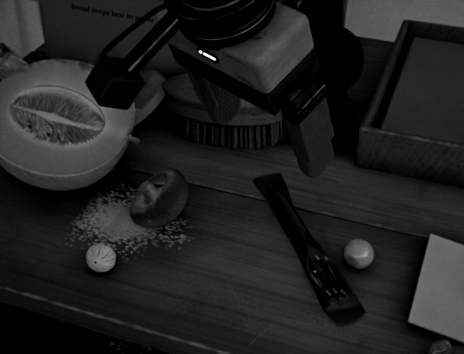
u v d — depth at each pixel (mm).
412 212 762
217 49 479
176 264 702
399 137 785
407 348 621
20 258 709
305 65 496
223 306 659
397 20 1143
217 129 849
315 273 687
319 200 778
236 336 632
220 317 649
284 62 476
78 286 679
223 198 781
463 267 688
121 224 747
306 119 508
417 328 638
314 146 531
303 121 506
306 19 474
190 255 712
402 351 618
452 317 639
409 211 763
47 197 783
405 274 690
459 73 921
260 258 708
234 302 663
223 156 841
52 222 751
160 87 857
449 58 952
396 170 808
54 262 705
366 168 821
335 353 617
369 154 809
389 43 1060
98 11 909
